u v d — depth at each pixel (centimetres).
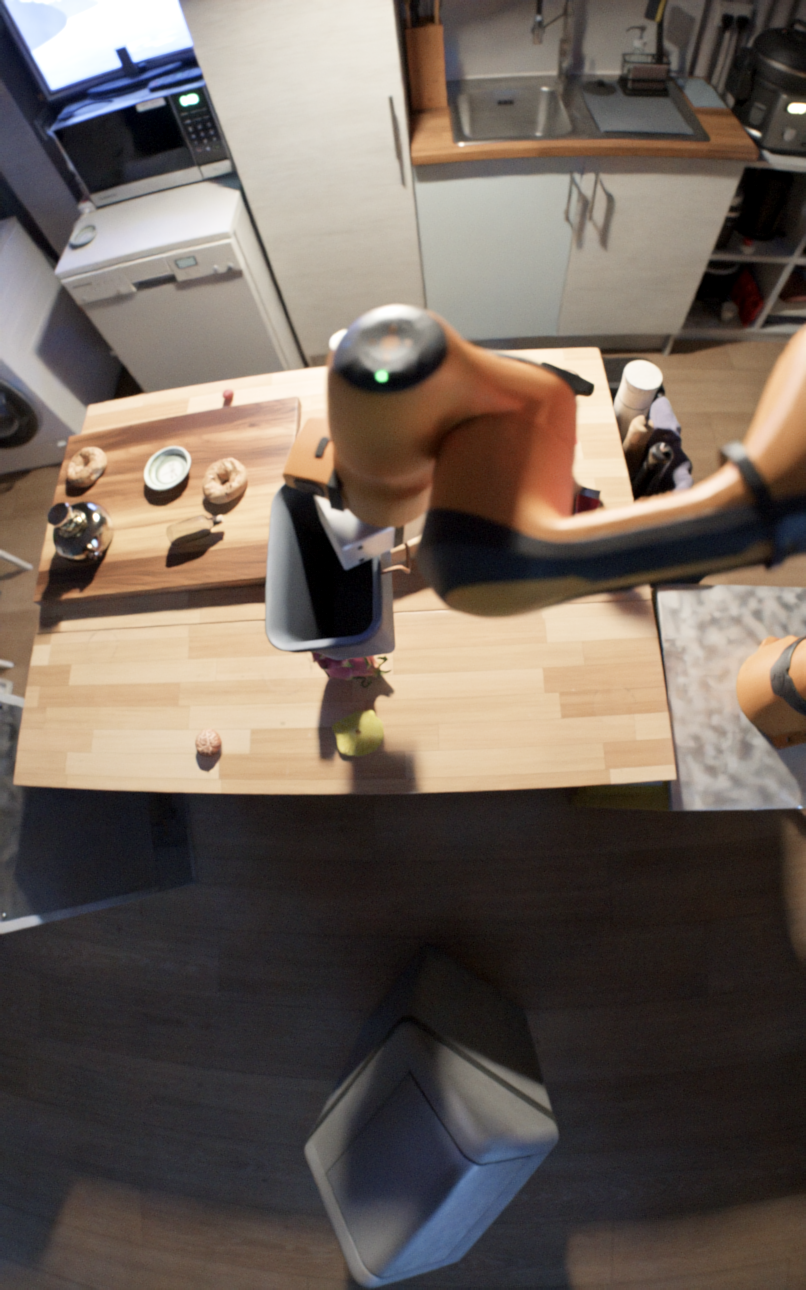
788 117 120.4
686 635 86.3
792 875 145.9
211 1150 138.0
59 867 105.7
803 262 165.7
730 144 121.8
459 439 33.9
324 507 48.9
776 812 152.2
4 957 161.7
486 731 80.9
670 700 83.5
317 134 124.2
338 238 156.7
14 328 164.8
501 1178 73.1
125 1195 134.2
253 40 99.9
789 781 77.4
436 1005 108.3
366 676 83.2
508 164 133.3
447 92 139.8
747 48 114.5
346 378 30.1
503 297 180.5
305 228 152.6
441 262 166.5
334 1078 142.8
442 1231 67.8
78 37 109.4
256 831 167.9
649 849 154.0
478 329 195.2
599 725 79.4
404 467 36.2
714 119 126.4
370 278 172.3
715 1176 121.5
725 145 121.7
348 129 123.4
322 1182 77.9
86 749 86.6
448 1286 119.1
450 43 132.4
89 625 93.8
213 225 136.7
